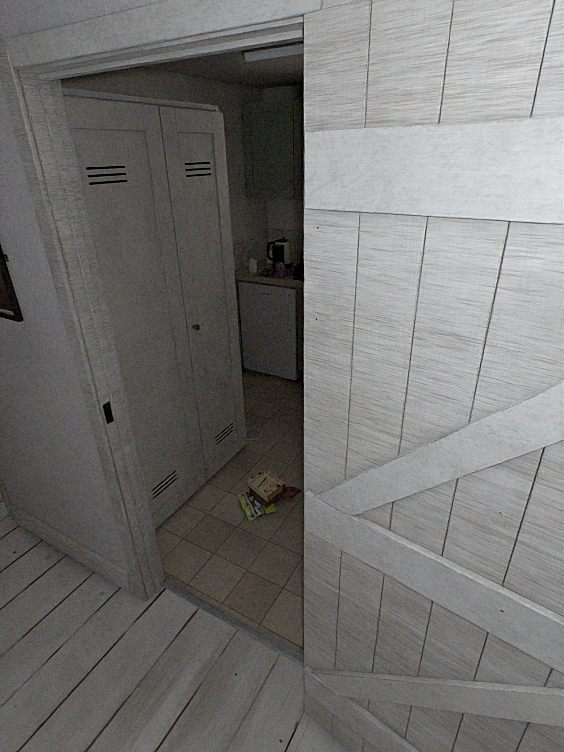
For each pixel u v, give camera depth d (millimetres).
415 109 622
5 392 1850
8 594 2013
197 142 2015
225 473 2742
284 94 3408
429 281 702
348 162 693
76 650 1777
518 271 618
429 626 997
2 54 1064
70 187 1242
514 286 628
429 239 677
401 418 833
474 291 665
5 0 1014
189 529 2338
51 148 1184
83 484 1832
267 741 1486
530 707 880
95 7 905
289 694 1614
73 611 1930
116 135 1645
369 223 728
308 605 1277
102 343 1450
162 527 2355
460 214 620
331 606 1207
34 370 1649
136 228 1815
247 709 1573
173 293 2072
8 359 1718
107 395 1527
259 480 2412
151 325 2002
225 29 780
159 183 1861
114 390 1535
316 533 1098
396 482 878
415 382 785
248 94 3355
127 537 1788
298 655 1736
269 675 1674
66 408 1644
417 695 1092
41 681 1674
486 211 599
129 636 1823
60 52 975
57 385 1609
